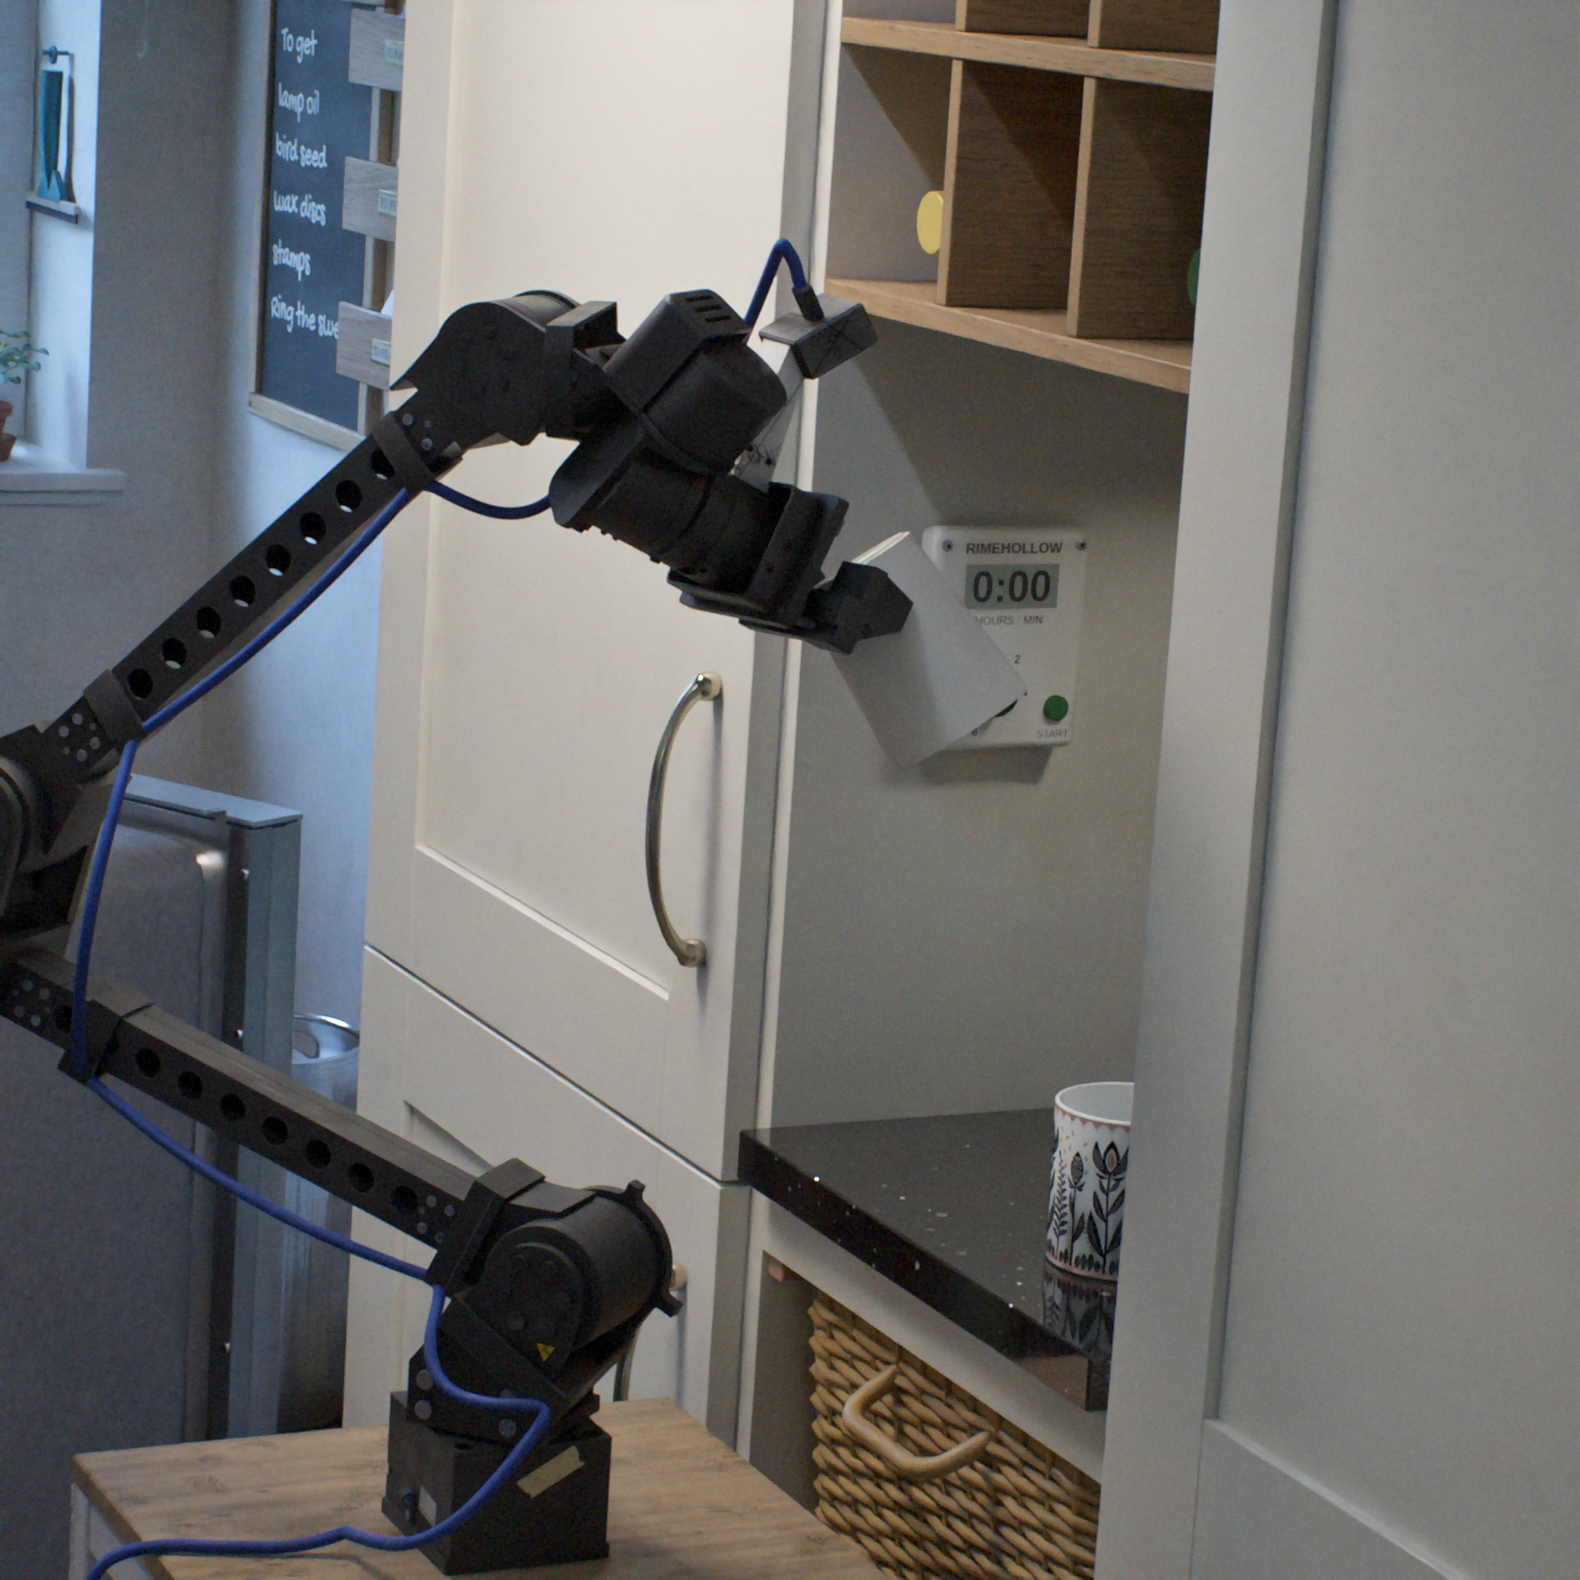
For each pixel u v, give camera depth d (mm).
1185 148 2246
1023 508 2575
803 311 2207
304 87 4867
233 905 3623
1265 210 2037
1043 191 2378
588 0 2742
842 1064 2600
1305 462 2027
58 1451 3571
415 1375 2277
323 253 4829
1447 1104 1940
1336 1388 2027
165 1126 3609
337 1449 2432
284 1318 4581
